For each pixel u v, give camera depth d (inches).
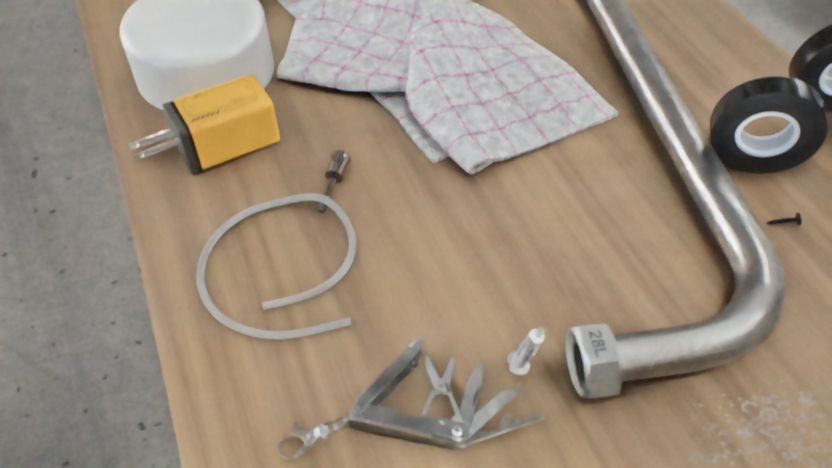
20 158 68.82
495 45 28.91
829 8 78.02
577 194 25.09
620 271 23.13
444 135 25.85
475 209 24.84
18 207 65.23
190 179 26.08
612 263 23.32
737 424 20.05
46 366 55.67
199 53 26.68
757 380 20.80
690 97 27.76
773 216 24.25
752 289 21.06
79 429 52.56
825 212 24.28
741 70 28.53
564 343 21.64
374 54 29.12
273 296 22.96
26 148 69.59
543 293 22.71
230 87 26.20
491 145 25.96
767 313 20.64
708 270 23.05
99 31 31.27
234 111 25.45
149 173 26.30
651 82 26.62
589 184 25.35
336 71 28.46
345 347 21.78
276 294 23.00
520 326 22.03
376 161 26.34
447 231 24.30
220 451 20.00
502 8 31.48
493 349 21.59
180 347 21.98
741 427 20.00
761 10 78.37
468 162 25.25
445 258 23.64
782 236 23.76
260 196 25.50
